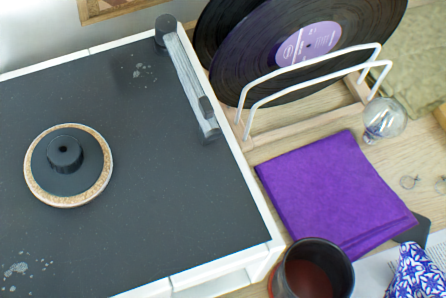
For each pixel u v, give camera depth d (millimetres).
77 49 1032
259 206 706
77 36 1001
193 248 683
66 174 693
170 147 749
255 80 843
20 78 813
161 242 688
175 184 724
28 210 716
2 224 708
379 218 854
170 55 820
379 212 858
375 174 899
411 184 899
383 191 879
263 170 908
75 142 688
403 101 962
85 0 904
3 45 957
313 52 879
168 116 772
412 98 964
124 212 709
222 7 830
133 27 1032
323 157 919
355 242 851
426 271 761
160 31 776
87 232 699
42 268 680
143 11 1002
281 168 912
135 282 667
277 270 795
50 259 684
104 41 1039
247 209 704
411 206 882
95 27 996
